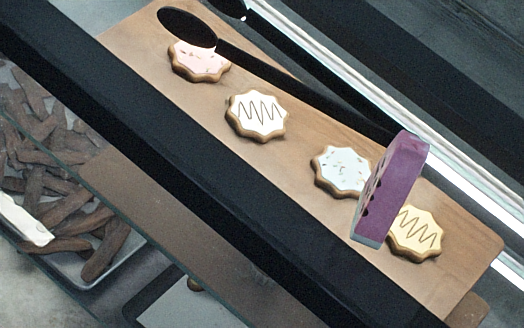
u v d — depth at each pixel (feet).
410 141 2.636
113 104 2.919
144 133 2.887
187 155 2.882
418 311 2.778
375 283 2.795
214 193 2.829
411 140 2.641
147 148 2.884
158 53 3.845
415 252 3.571
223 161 2.904
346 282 2.771
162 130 2.911
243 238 2.832
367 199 2.748
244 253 2.862
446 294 3.539
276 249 2.776
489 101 3.350
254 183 2.887
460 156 4.012
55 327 4.535
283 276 2.812
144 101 2.957
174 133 2.916
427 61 3.384
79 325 4.572
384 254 3.570
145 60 3.807
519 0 11.313
